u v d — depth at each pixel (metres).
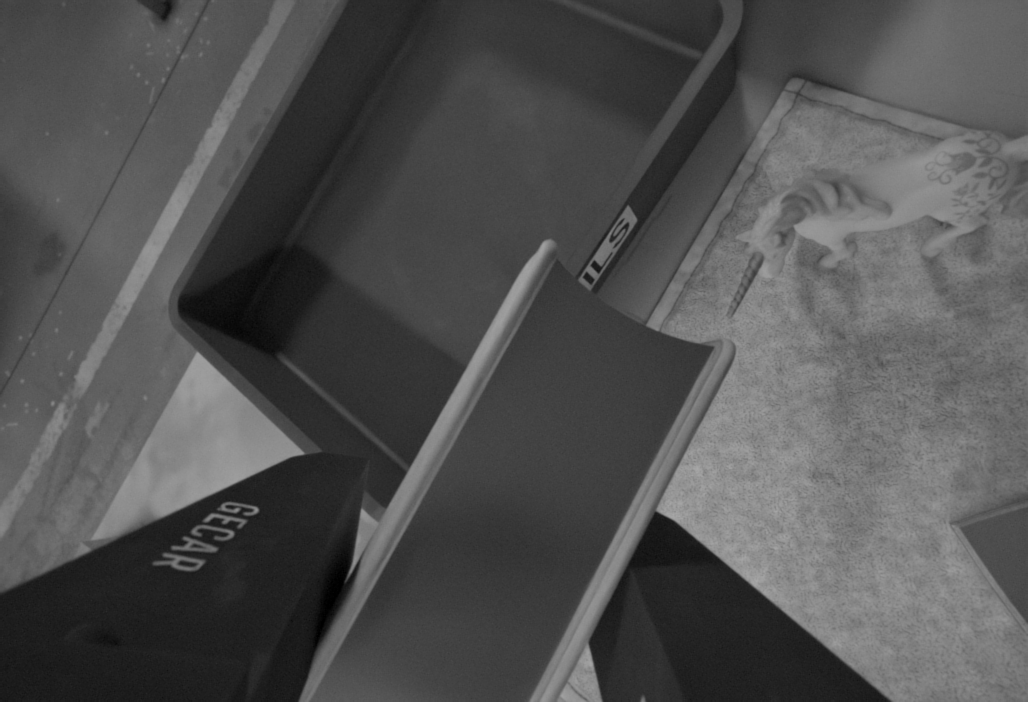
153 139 1.865
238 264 0.466
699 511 0.352
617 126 0.398
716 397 0.356
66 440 1.841
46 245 1.993
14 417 1.942
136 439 1.733
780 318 0.348
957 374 0.314
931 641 0.305
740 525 0.343
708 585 0.112
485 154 0.433
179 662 0.064
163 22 1.914
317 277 0.476
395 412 0.434
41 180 2.044
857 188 0.271
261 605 0.084
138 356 1.772
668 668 0.088
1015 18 0.329
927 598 0.307
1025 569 0.282
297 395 0.435
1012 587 0.282
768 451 0.342
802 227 0.292
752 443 0.346
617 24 0.406
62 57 2.078
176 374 1.707
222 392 0.502
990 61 0.330
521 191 0.418
